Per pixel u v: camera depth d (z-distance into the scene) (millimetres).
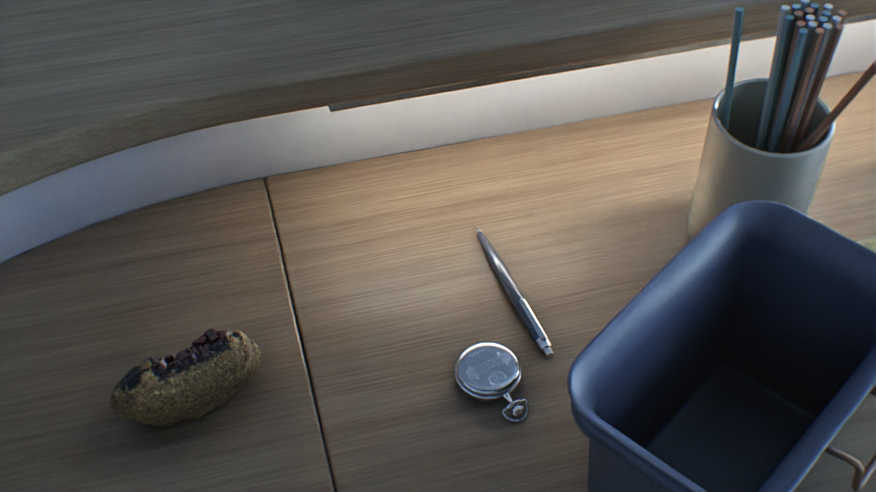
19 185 757
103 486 740
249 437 765
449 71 822
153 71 796
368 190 929
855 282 697
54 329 829
